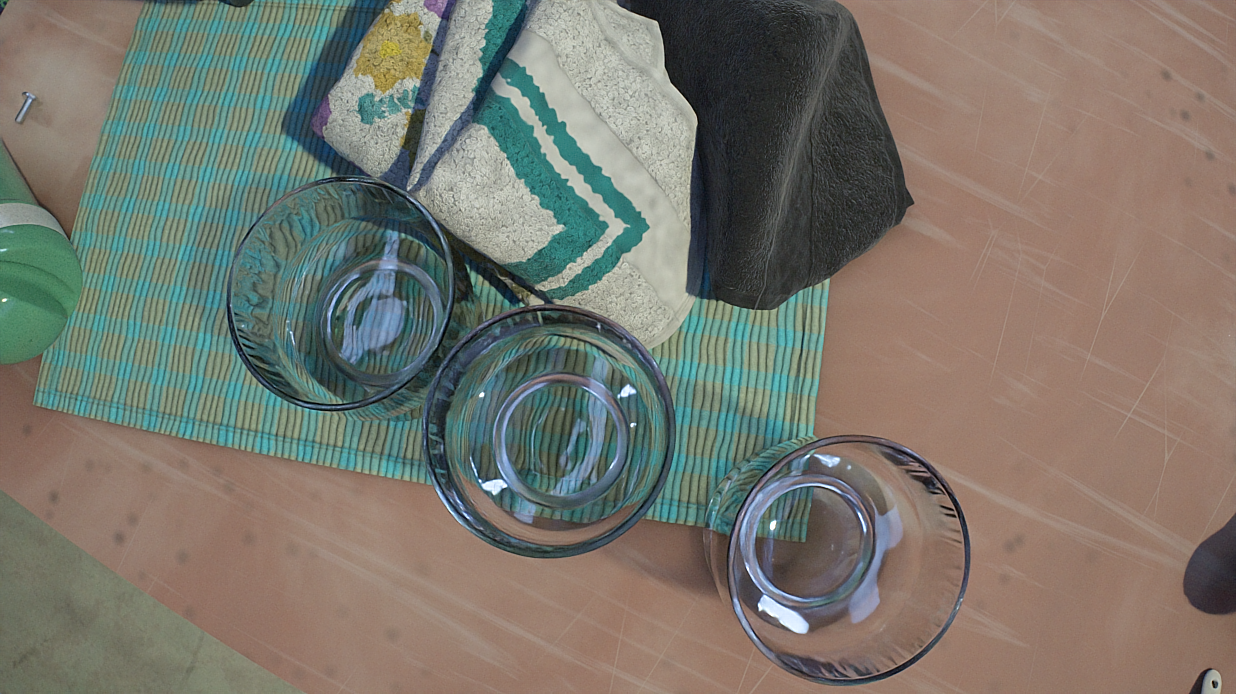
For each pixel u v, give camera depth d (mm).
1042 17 473
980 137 459
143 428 432
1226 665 405
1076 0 476
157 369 437
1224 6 476
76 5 485
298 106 463
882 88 465
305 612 419
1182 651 407
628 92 384
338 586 421
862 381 436
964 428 431
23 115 461
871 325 441
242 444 430
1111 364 436
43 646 1223
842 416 433
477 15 380
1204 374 434
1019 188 454
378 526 426
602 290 396
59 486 431
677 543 423
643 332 419
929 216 451
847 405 434
